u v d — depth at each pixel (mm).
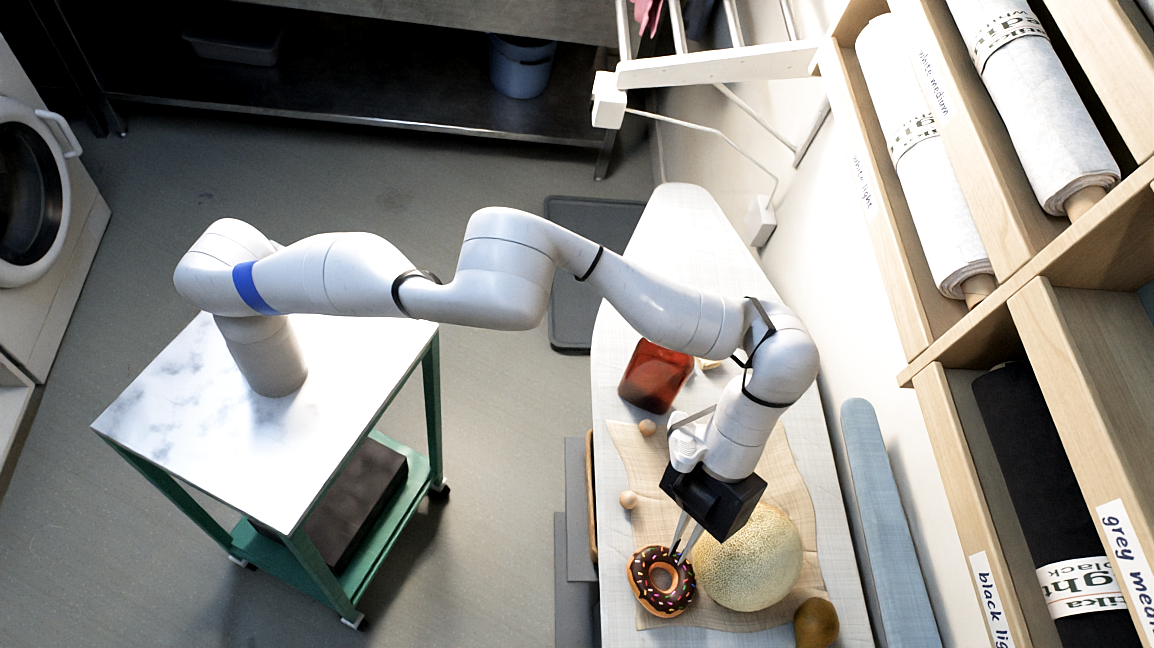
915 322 843
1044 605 697
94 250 2121
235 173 2385
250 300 798
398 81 2454
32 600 1667
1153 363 654
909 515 1058
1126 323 674
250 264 783
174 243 2211
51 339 1930
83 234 2057
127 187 2285
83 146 2336
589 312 2302
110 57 2288
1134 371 645
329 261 724
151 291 2116
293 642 1714
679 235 1389
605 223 2504
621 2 1390
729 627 1025
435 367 1313
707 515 862
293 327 1022
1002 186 720
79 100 2227
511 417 2107
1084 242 625
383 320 1197
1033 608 693
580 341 2241
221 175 2371
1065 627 649
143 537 1775
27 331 1821
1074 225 627
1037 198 724
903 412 1086
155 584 1727
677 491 879
